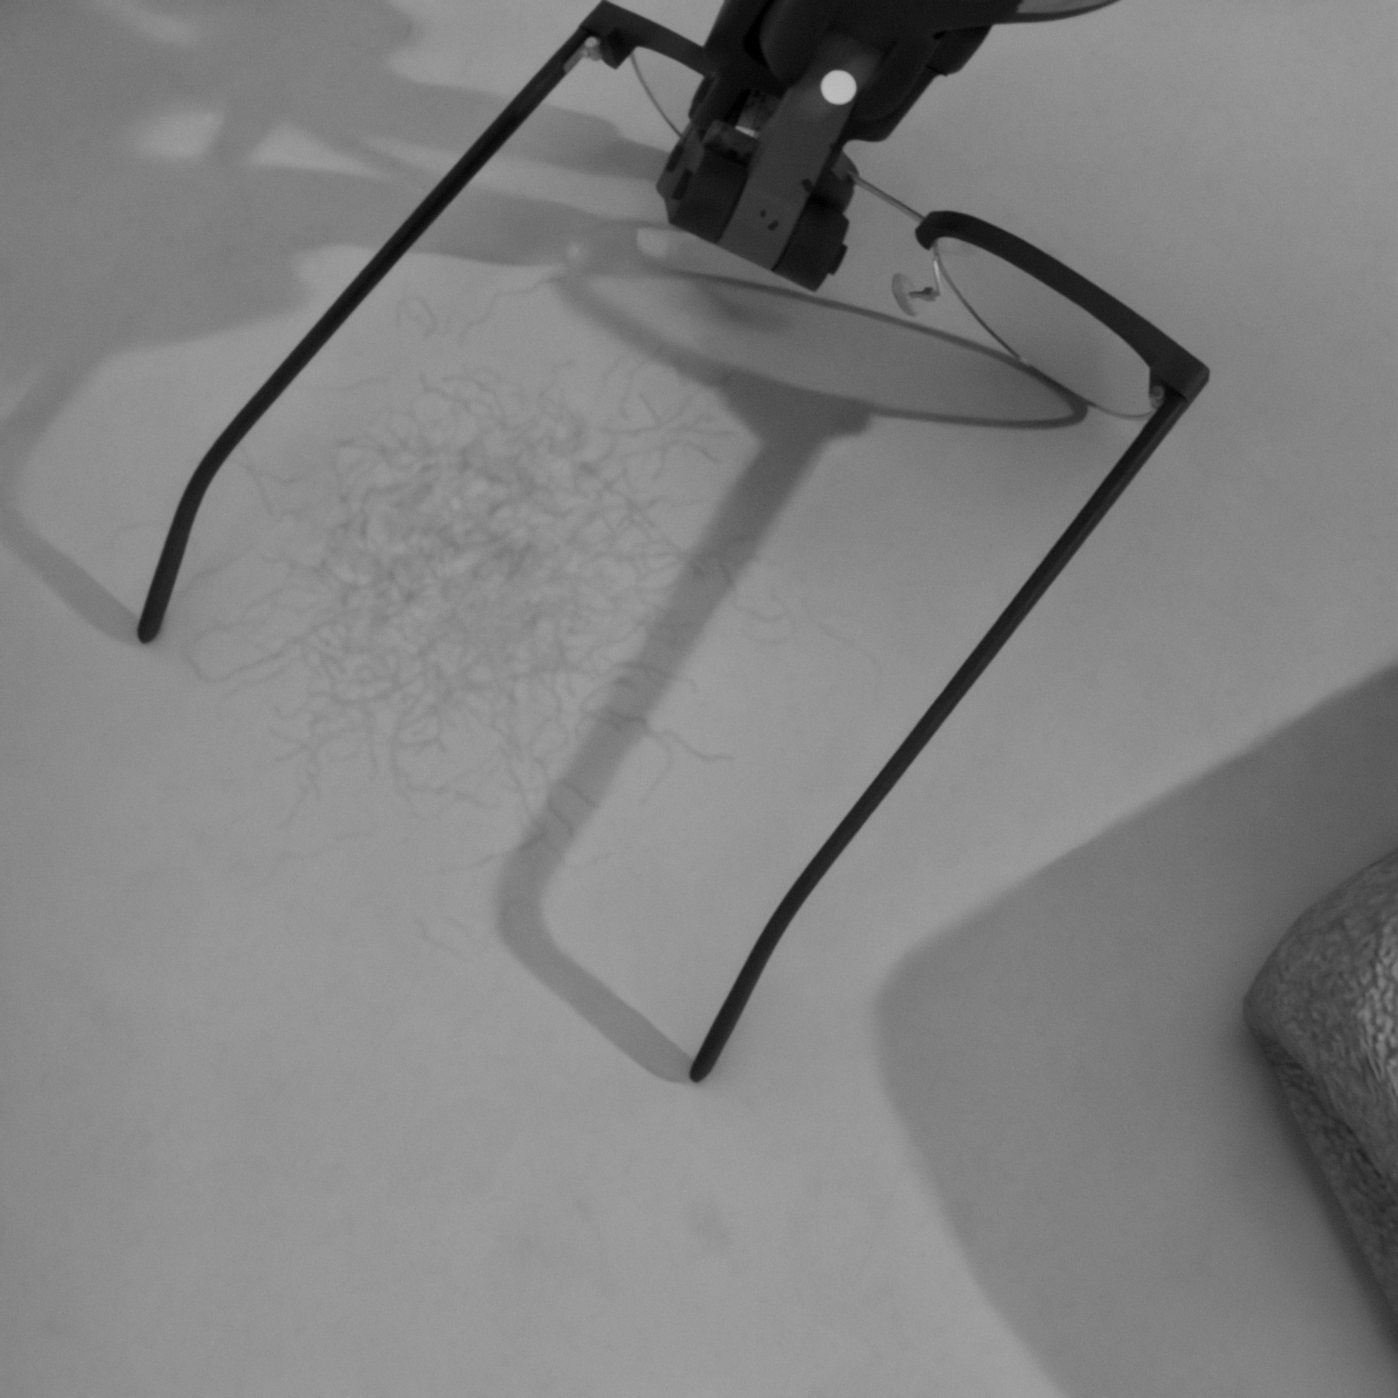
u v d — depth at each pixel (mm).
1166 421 406
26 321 474
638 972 411
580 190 479
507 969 413
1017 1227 390
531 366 463
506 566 445
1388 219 467
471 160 440
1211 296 461
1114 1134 395
